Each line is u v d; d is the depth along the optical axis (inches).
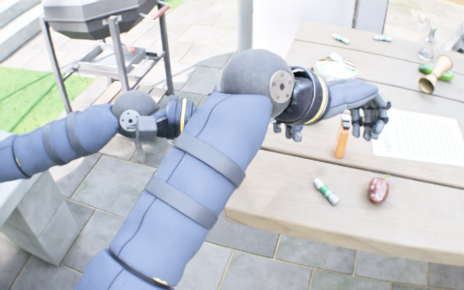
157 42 102.46
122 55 52.23
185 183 12.12
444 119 28.11
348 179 23.56
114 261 11.58
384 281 47.81
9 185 37.92
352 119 20.80
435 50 37.97
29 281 47.10
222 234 54.86
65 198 60.19
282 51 56.66
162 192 12.15
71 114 20.66
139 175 64.15
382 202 21.25
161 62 93.64
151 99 20.86
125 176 63.96
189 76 88.12
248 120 12.89
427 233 19.97
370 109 19.96
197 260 51.48
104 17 48.30
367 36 39.68
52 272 48.77
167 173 12.49
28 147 20.33
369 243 20.38
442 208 21.31
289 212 21.71
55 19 47.82
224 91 14.01
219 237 54.46
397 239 19.85
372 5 49.30
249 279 49.10
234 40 102.30
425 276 47.34
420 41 105.15
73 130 20.08
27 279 47.31
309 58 35.43
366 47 37.56
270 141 26.42
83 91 84.63
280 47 56.48
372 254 51.19
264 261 51.25
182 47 99.57
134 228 12.02
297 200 22.38
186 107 20.58
